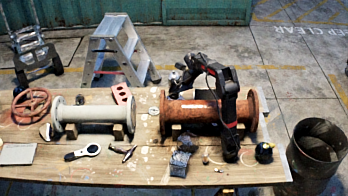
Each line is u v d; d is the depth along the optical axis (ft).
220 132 4.870
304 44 11.682
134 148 4.758
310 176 5.467
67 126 4.847
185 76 4.869
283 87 9.671
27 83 9.809
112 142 4.916
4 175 4.415
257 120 4.465
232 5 12.129
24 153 4.694
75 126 4.917
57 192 6.955
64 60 11.271
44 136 4.937
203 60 4.378
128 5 12.529
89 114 4.784
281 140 7.990
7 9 12.537
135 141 4.927
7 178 4.405
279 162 4.496
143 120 5.283
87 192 6.967
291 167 5.750
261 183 4.251
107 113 4.774
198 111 4.646
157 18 13.018
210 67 4.138
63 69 10.324
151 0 12.411
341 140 5.656
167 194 6.904
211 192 6.903
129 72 8.154
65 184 4.400
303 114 8.698
